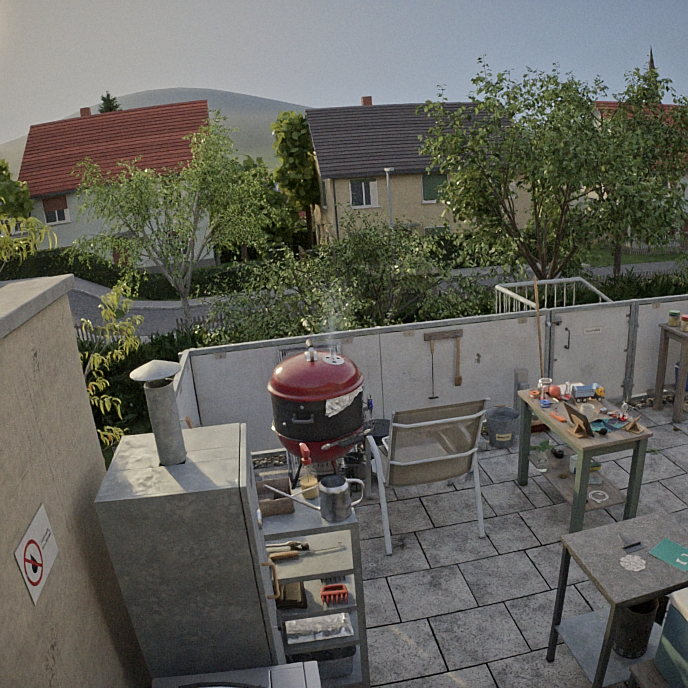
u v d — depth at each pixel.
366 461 3.969
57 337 1.630
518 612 2.922
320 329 7.775
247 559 1.603
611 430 3.260
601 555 2.189
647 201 10.203
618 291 12.631
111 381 11.630
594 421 3.382
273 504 2.257
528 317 4.789
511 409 4.793
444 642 2.784
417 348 4.733
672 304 4.961
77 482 1.645
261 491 2.419
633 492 3.309
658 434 4.598
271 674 1.629
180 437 1.668
